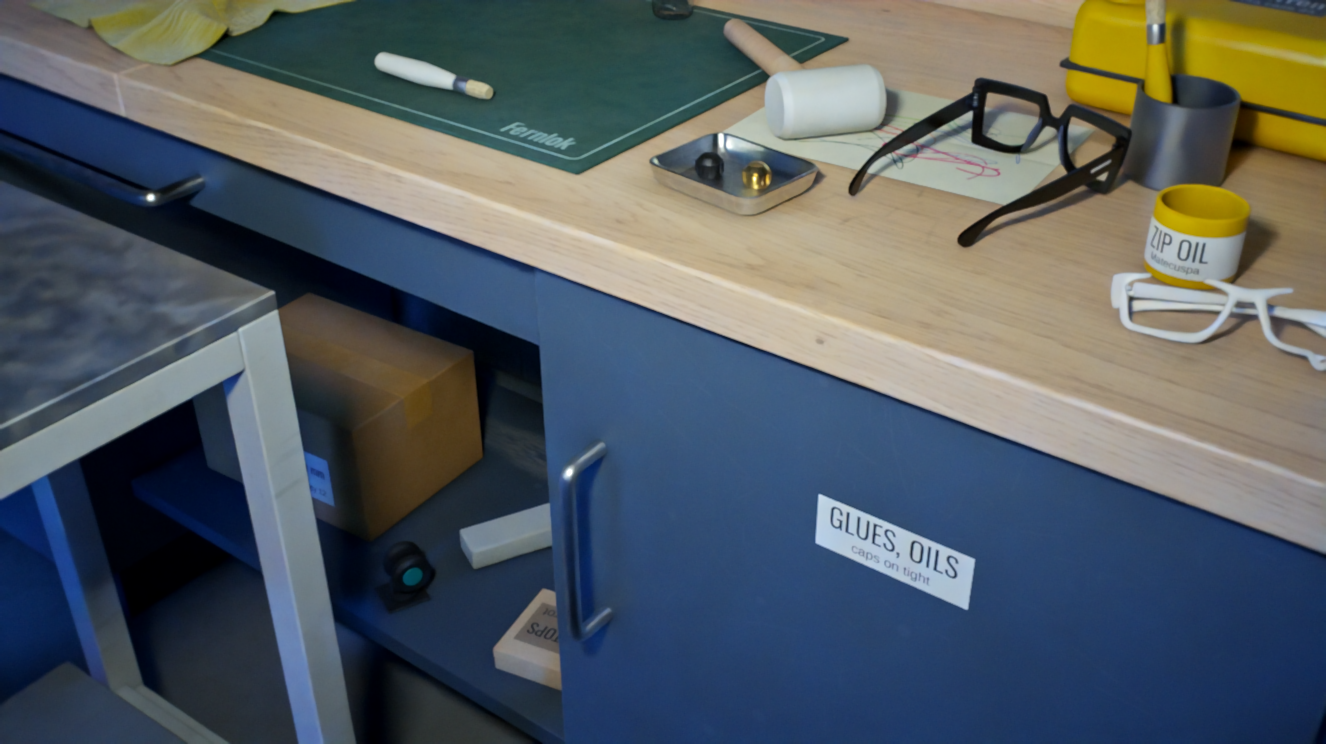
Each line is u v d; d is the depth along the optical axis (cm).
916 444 80.5
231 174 117.3
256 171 114.7
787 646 95.5
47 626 188.3
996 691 85.1
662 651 104.9
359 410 162.6
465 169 97.4
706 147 98.0
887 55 118.4
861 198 92.7
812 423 84.9
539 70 114.8
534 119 105.0
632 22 126.1
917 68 115.5
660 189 94.2
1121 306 77.3
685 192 92.8
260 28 125.2
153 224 169.9
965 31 124.1
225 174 117.9
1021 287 81.5
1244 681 73.5
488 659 150.3
